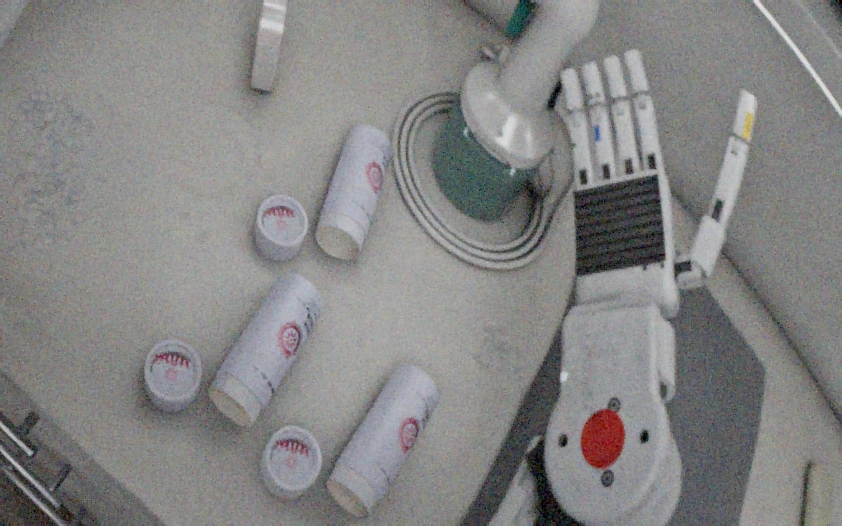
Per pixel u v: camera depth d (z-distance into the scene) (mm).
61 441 735
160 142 606
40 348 548
